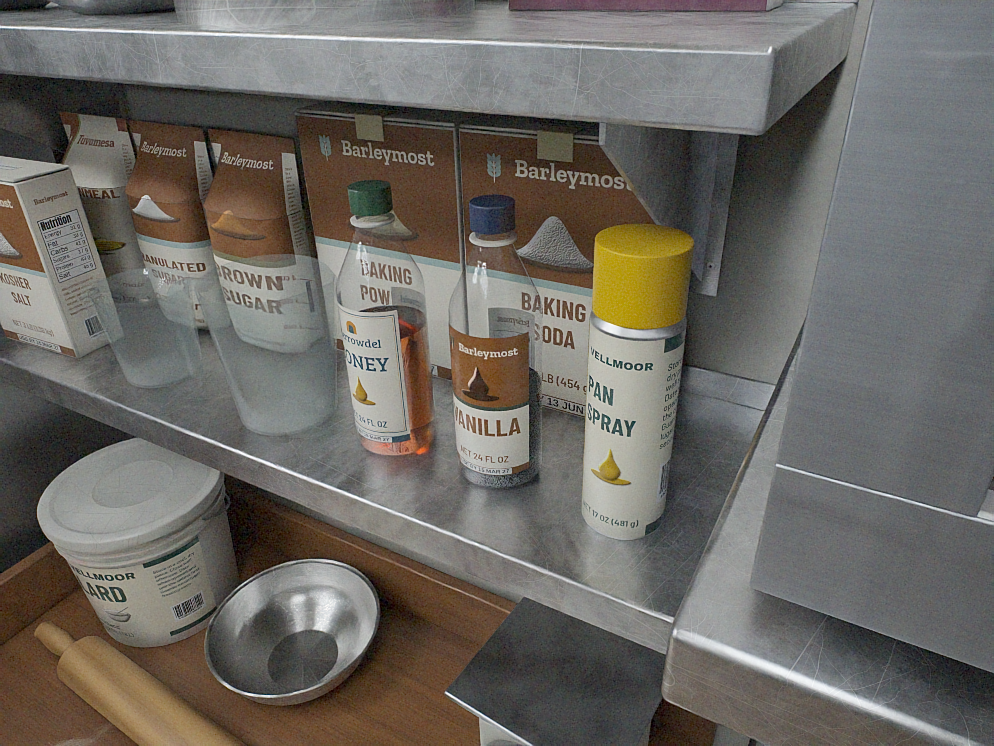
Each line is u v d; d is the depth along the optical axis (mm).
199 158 804
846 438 191
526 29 402
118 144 862
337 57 417
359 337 596
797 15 440
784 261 640
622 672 793
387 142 671
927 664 225
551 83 360
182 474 1075
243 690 987
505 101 377
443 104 396
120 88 968
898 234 163
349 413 723
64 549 984
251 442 683
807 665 226
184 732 890
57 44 535
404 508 596
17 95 872
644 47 331
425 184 671
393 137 665
